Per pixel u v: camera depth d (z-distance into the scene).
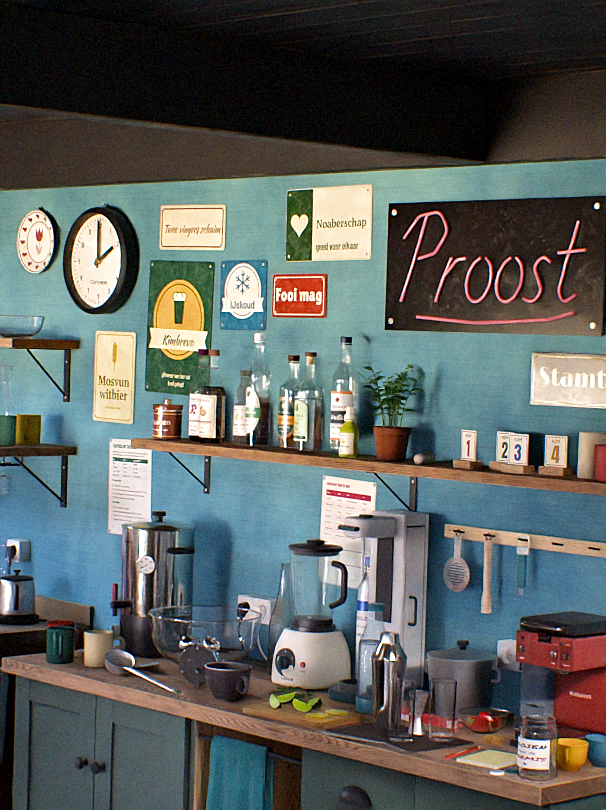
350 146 4.828
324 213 5.648
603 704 4.703
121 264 6.233
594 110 4.891
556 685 4.800
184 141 6.024
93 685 5.448
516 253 5.113
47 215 6.575
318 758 4.854
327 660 5.385
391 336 5.466
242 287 5.902
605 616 4.751
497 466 5.047
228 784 5.116
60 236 6.564
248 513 5.895
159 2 4.087
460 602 5.285
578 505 4.995
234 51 4.565
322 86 4.754
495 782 4.395
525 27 4.265
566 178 5.020
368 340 5.530
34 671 5.646
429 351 5.363
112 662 5.570
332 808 4.819
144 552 5.807
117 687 5.371
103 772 5.473
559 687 4.794
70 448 6.485
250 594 5.878
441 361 5.331
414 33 4.395
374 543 5.328
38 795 5.707
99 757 5.486
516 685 5.145
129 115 4.372
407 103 4.949
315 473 5.687
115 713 5.434
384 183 5.483
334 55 4.783
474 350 5.246
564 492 5.028
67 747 5.606
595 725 4.720
